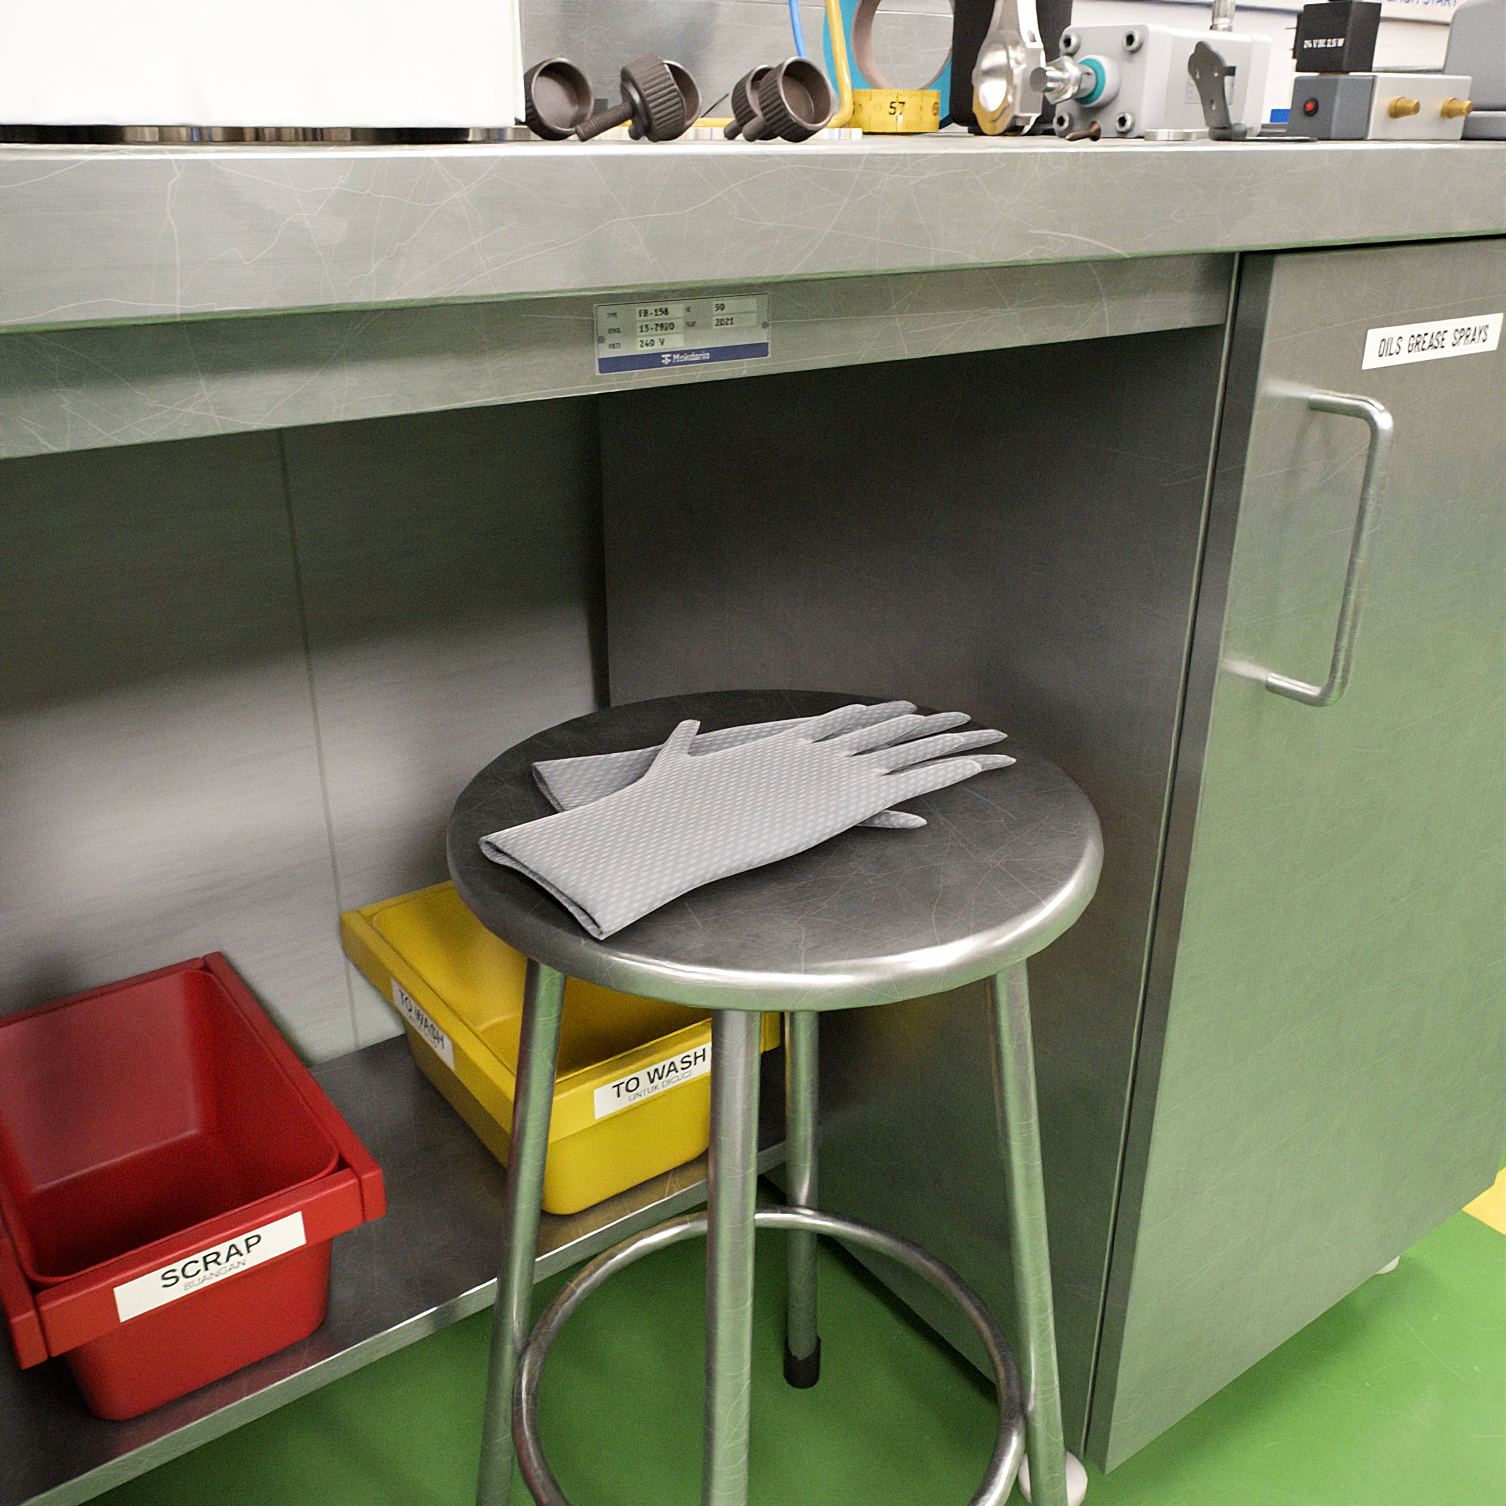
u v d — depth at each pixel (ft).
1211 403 2.171
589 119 1.441
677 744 2.354
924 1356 3.720
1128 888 2.542
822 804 2.151
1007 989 2.376
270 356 1.325
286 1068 3.035
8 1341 2.901
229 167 1.131
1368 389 2.274
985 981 2.404
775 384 3.021
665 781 2.218
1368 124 2.309
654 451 3.463
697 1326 3.809
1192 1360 3.059
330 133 1.425
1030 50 2.686
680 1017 3.516
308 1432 3.493
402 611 3.777
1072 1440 3.043
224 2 1.115
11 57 1.137
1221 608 2.251
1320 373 2.185
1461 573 2.644
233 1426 2.780
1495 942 3.295
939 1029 3.084
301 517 3.536
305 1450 3.446
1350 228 2.006
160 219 1.114
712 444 3.259
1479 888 3.146
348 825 3.888
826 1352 3.730
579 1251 3.188
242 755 3.645
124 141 1.341
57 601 3.265
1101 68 2.434
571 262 1.329
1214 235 1.843
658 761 2.299
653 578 3.605
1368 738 2.638
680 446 3.367
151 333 1.258
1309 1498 3.341
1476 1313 3.866
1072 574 2.476
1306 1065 2.924
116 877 3.554
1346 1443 3.481
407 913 3.687
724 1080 2.063
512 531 3.893
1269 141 1.950
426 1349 3.732
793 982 1.872
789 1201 3.306
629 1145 3.237
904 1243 3.176
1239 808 2.452
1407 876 2.917
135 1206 3.246
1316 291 2.114
